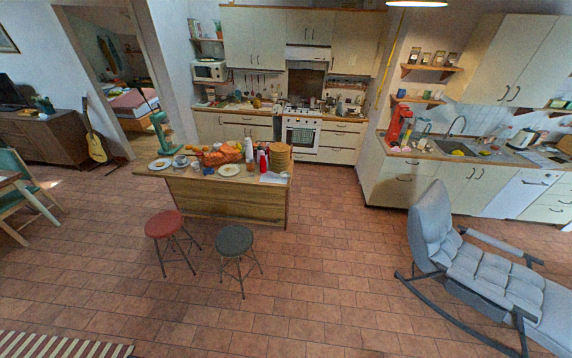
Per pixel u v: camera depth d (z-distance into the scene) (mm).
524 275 1618
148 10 2221
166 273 2052
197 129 3410
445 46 2088
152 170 1833
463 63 2071
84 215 2596
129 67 6154
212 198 2315
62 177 3166
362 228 2571
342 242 2401
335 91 3341
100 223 2507
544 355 1633
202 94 3381
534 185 2304
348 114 3086
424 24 2002
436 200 1700
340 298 1919
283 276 2065
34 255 2158
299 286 1993
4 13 2392
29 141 2954
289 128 3217
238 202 2308
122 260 2144
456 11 1920
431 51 2126
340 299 1912
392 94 2395
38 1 2282
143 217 2600
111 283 1960
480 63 1874
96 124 3194
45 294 1867
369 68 2812
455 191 2469
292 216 2690
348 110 3147
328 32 2618
